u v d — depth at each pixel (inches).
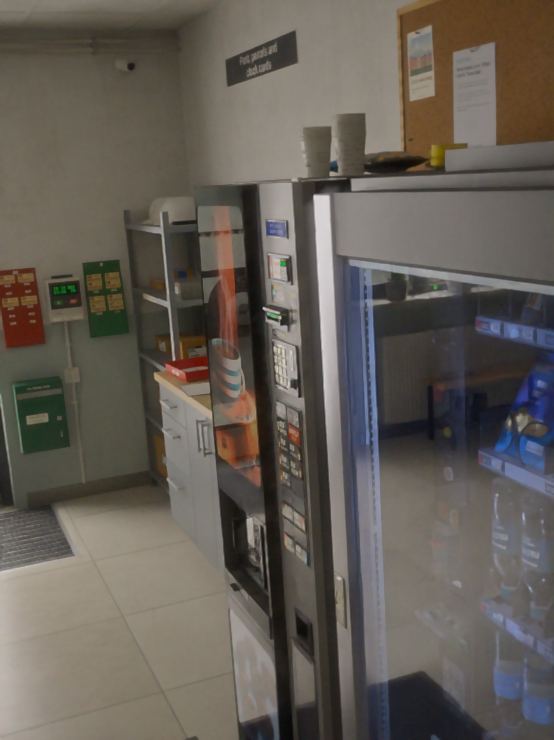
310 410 77.65
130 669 136.89
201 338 193.64
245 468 92.54
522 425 56.97
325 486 79.30
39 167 197.46
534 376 57.98
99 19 184.95
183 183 210.58
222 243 89.19
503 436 58.78
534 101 93.63
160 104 205.22
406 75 115.79
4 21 180.54
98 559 177.98
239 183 99.42
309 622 83.83
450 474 62.99
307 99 145.46
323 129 84.17
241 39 168.15
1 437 208.07
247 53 166.02
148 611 155.01
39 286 202.03
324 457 78.73
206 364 181.18
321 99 140.78
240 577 100.62
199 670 135.35
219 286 91.99
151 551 180.18
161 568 171.94
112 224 205.87
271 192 77.87
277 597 89.94
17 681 135.54
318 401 77.50
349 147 79.90
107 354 210.86
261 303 83.38
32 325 200.62
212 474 153.59
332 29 134.10
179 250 213.10
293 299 76.65
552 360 58.04
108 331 207.54
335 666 83.18
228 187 84.38
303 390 77.50
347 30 129.88
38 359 204.85
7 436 205.25
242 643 102.60
